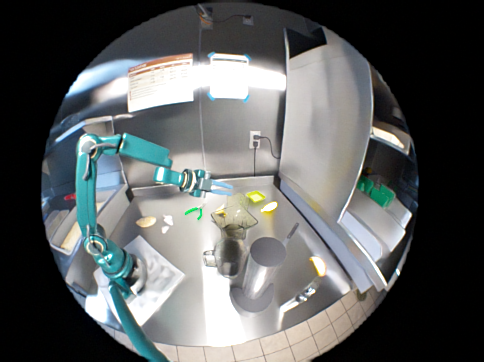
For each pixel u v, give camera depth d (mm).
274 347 462
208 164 837
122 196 700
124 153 219
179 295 306
